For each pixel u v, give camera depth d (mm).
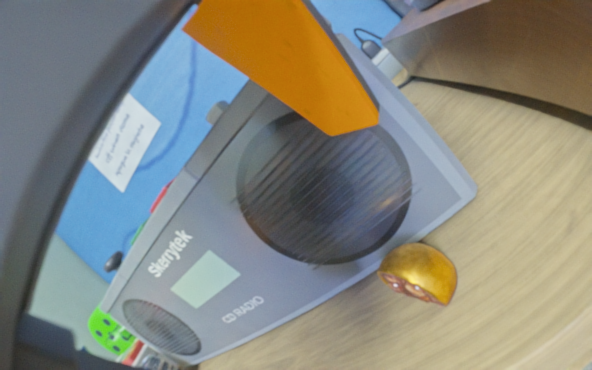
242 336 187
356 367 106
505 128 132
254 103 113
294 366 139
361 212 126
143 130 699
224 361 207
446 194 115
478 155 140
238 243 147
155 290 183
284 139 118
